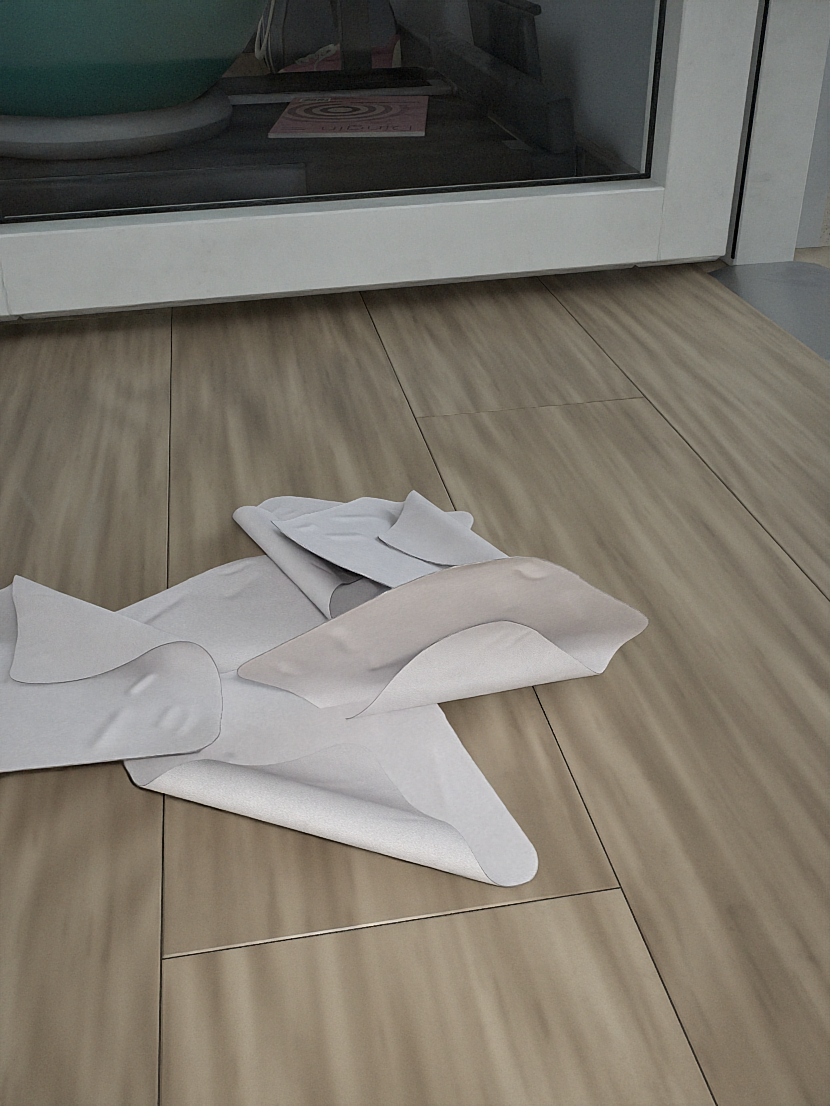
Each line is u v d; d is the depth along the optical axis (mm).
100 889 475
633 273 1192
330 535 639
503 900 466
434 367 974
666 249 1107
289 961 442
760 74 1094
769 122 1119
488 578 478
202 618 620
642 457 817
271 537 659
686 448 829
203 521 747
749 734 553
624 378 945
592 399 909
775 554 698
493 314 1088
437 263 1064
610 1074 398
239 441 852
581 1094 392
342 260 1043
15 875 483
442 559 652
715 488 774
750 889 469
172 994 430
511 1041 410
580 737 553
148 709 538
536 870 477
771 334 1029
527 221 1062
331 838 478
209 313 1105
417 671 542
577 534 723
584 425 866
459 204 1039
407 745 535
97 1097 394
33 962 444
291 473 805
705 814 507
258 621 615
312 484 790
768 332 1033
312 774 513
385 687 540
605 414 883
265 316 1095
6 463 827
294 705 554
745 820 503
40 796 524
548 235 1073
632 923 455
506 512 750
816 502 755
